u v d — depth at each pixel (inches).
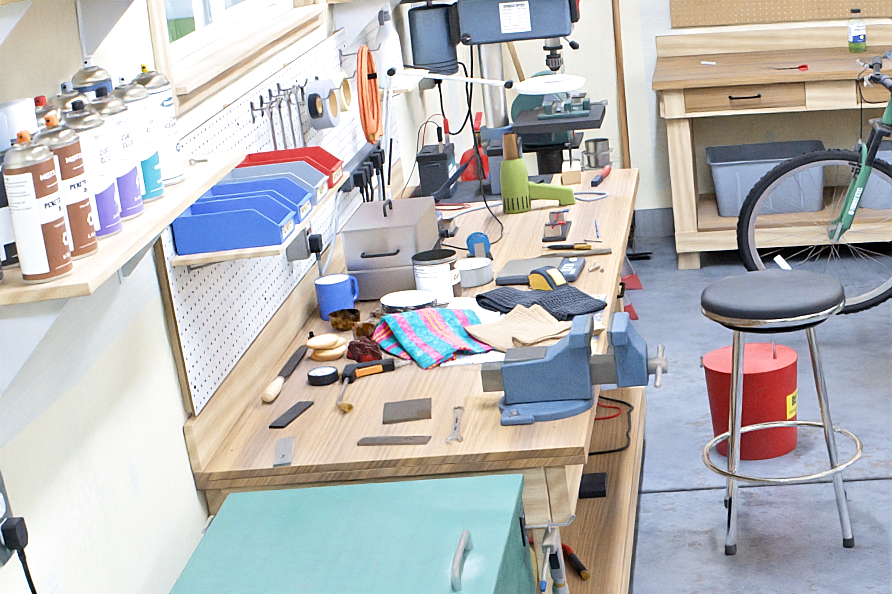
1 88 83.07
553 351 121.65
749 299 166.75
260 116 132.33
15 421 85.78
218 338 120.58
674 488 194.36
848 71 255.37
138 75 91.05
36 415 88.74
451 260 146.39
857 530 182.06
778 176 221.36
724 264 275.47
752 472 197.42
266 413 126.03
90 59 91.13
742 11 273.38
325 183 123.20
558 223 164.97
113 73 100.63
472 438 118.77
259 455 118.27
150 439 107.78
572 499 121.41
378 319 140.18
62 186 77.97
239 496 113.05
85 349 96.49
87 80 90.86
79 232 79.50
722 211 273.63
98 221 82.98
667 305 256.88
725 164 268.87
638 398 197.99
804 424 185.85
